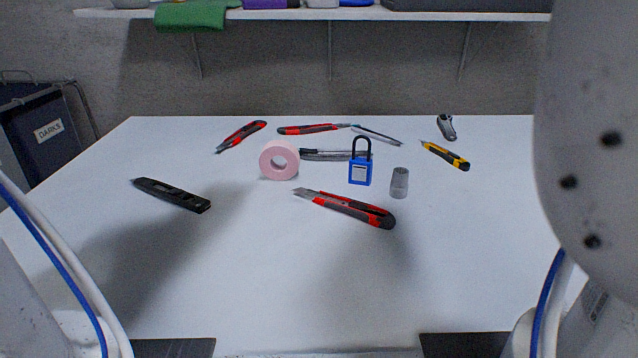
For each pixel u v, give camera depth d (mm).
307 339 335
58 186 576
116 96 1359
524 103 1350
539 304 163
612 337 164
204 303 371
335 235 470
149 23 1217
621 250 69
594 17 63
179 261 426
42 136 1180
